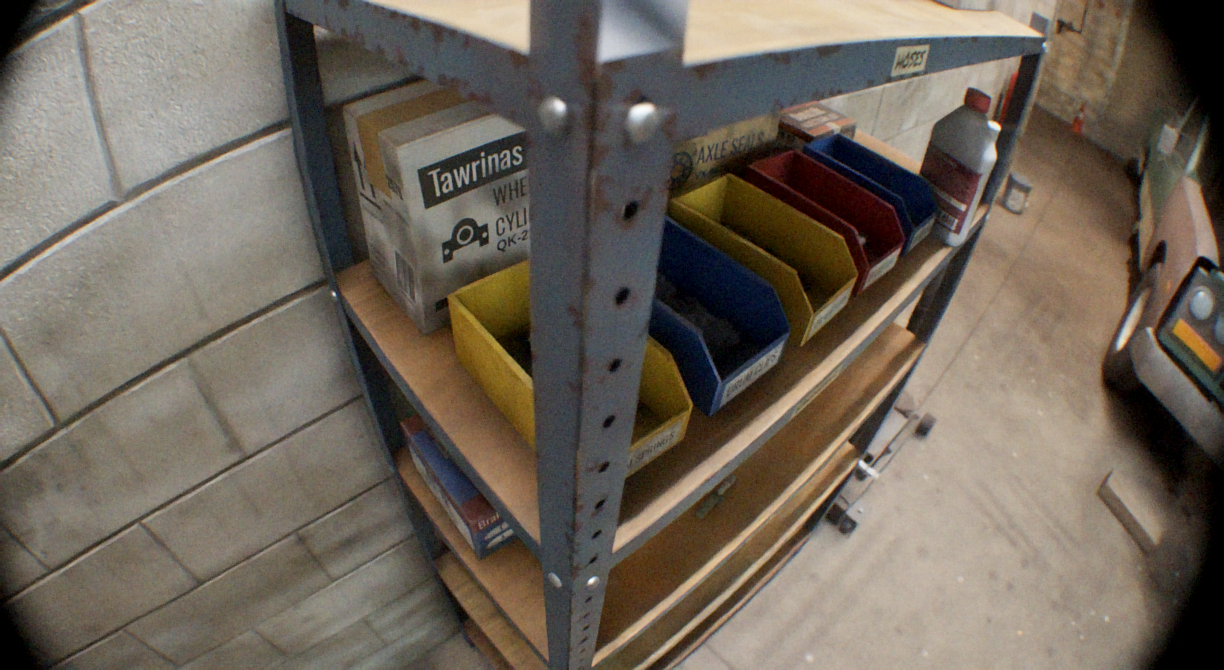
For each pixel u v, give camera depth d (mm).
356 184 554
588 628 500
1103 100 5383
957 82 1814
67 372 437
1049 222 3543
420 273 519
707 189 660
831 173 709
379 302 598
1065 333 2576
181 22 366
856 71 265
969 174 669
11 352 370
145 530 611
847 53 249
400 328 572
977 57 404
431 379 527
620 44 157
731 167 754
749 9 262
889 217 668
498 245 566
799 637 1505
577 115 174
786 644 1490
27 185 320
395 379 556
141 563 622
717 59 192
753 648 1486
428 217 490
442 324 572
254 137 493
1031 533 1704
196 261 512
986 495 1846
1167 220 1941
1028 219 3510
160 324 511
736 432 501
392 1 253
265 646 929
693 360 494
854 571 1658
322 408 748
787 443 915
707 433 500
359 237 648
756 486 855
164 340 523
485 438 485
